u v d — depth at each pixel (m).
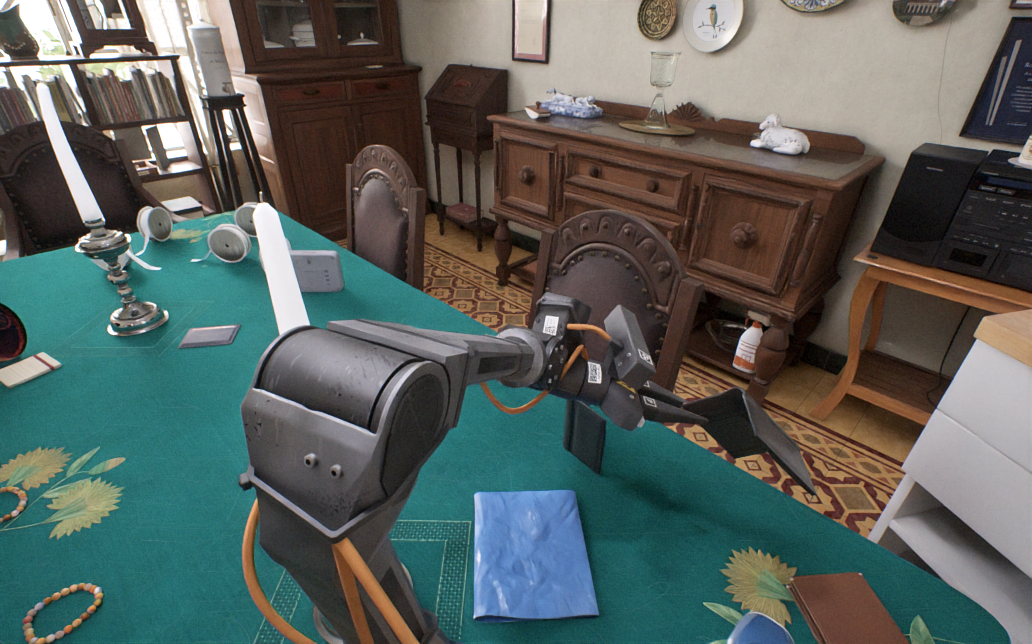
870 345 2.016
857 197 1.855
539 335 0.504
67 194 1.874
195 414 0.867
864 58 1.768
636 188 2.042
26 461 0.774
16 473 0.754
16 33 2.147
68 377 0.950
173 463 0.774
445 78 3.076
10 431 0.828
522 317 2.613
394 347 0.276
